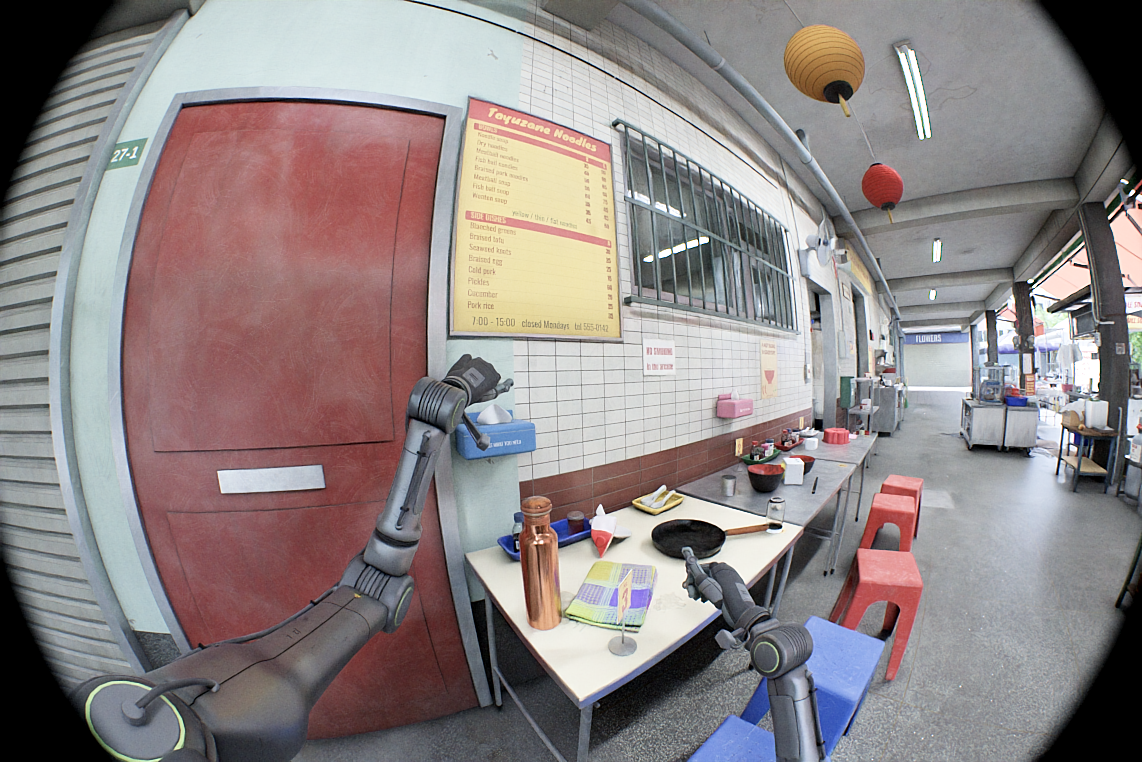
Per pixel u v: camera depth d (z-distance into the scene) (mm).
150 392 406
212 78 380
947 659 541
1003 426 2268
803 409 2402
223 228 505
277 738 94
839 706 410
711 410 1600
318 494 675
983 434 2547
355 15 604
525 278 1037
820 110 1720
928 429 4338
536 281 1059
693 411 1515
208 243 485
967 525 1334
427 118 796
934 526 1521
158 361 421
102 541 259
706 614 579
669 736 717
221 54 365
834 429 1963
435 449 473
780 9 956
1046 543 646
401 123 754
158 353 420
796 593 1385
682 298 1549
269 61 484
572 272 1135
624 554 879
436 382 490
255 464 584
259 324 590
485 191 950
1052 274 1725
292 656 179
